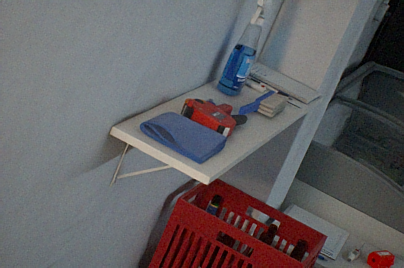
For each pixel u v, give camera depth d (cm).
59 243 244.8
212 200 340.3
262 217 361.4
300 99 320.7
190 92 285.4
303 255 340.2
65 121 211.1
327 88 359.1
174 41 253.0
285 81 330.3
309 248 339.3
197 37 269.5
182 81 276.0
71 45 195.5
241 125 276.8
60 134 212.0
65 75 199.7
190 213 317.7
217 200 339.4
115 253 295.8
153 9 228.1
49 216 229.4
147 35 232.6
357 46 551.6
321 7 337.1
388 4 587.1
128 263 315.3
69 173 228.1
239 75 294.9
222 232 346.9
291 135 347.4
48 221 230.3
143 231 313.7
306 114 344.8
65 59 196.0
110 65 219.9
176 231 335.1
